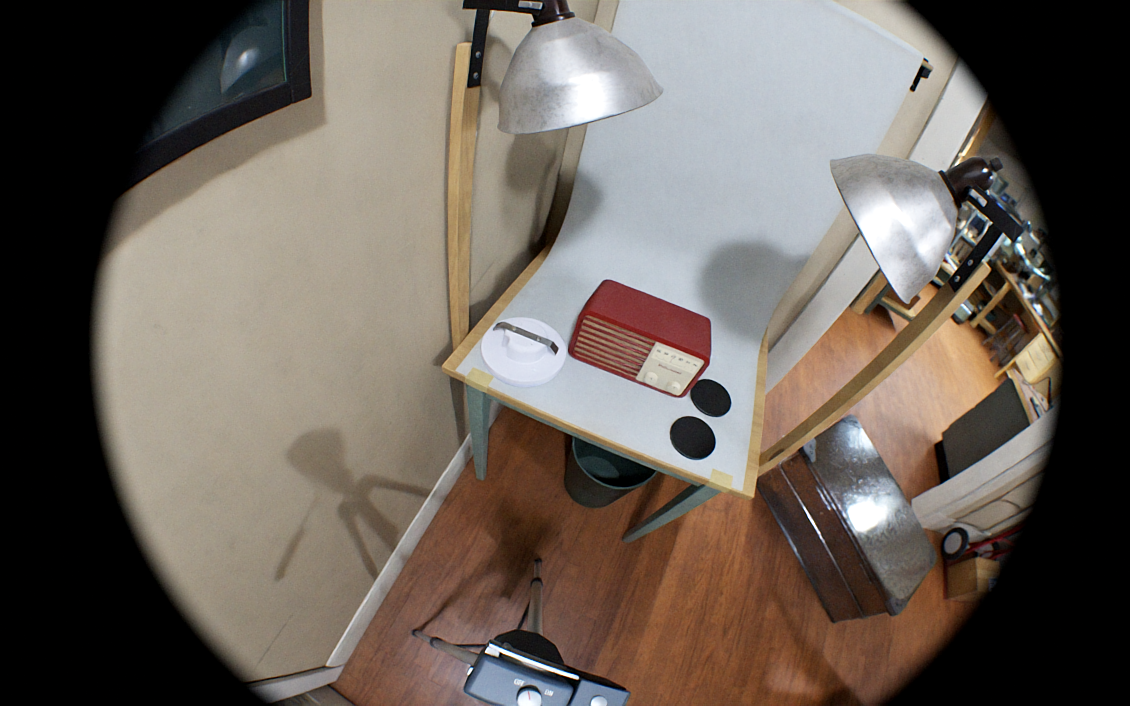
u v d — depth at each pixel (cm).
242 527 34.4
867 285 247.3
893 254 30.6
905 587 88.3
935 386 226.8
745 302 96.7
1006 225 23.3
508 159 67.6
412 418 77.9
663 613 109.0
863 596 96.6
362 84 28.9
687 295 98.9
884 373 45.9
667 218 91.3
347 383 50.6
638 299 75.6
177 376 22.3
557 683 21.2
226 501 31.1
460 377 74.7
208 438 27.4
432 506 111.9
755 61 57.7
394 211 45.1
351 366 50.2
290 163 26.5
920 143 54.5
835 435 129.9
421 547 110.0
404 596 97.7
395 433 72.4
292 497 44.5
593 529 126.4
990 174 22.5
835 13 43.2
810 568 121.6
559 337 80.4
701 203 85.1
